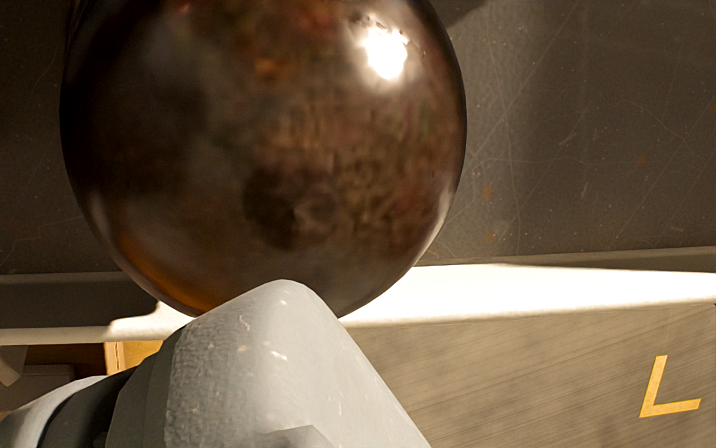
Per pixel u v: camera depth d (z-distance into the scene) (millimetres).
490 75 178
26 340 158
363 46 87
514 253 199
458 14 171
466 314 178
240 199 85
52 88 159
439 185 98
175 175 85
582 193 196
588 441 1458
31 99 159
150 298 173
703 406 1495
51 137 163
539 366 1353
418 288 186
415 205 95
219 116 83
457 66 103
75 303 169
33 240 171
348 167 87
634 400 1441
